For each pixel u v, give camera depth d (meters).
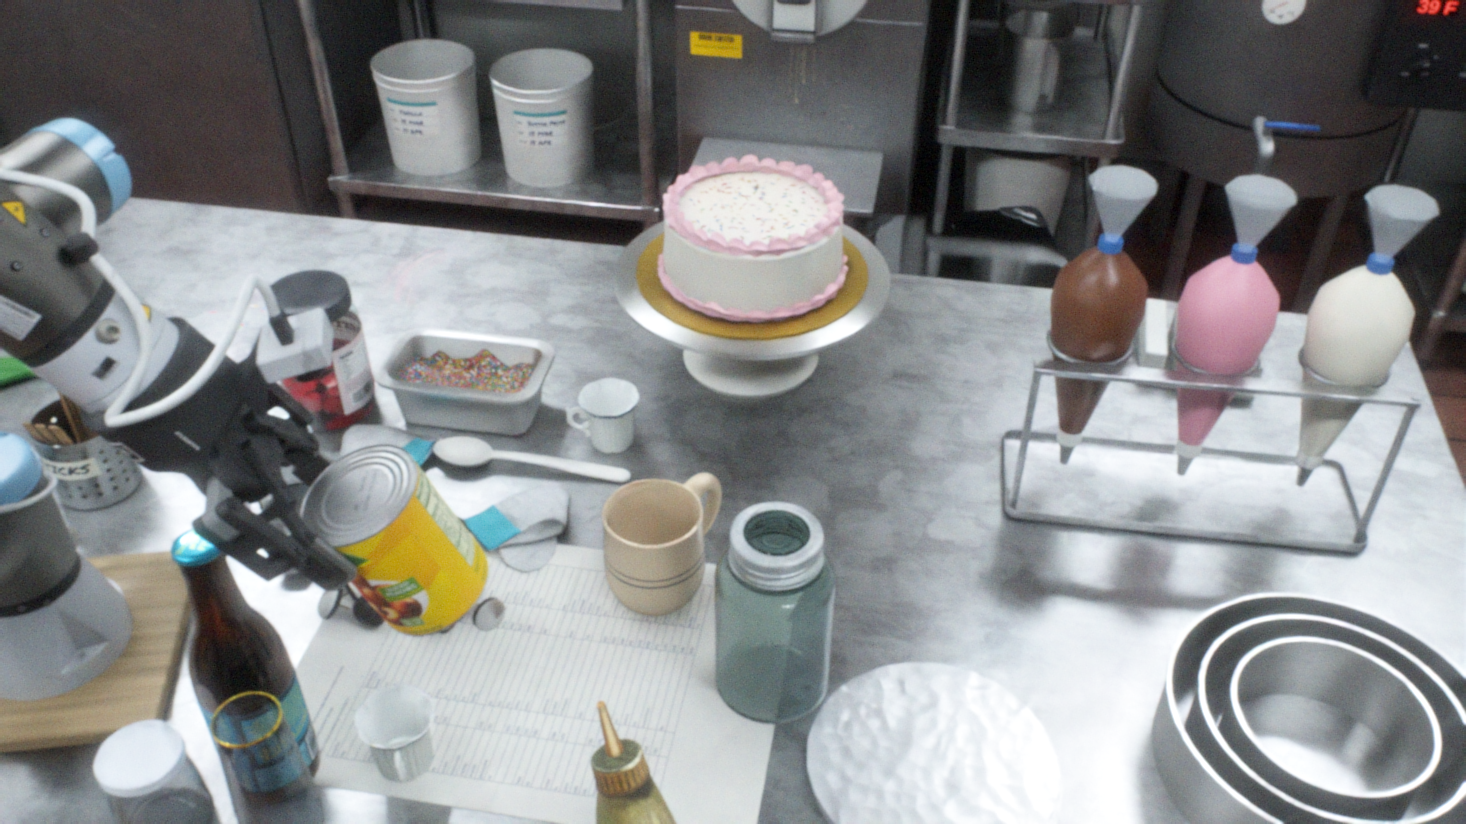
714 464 1.352
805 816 1.027
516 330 1.535
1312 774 1.061
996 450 1.373
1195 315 1.166
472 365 1.420
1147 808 1.035
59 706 1.085
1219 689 1.129
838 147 2.863
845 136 2.843
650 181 3.015
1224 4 2.695
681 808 1.031
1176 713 1.021
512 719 1.097
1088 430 1.400
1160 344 1.447
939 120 2.839
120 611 1.132
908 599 1.207
